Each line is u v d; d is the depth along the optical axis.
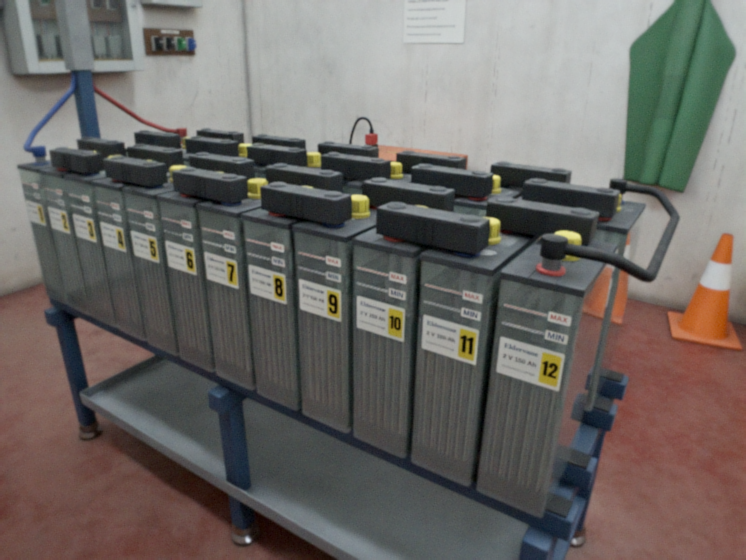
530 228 0.777
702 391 1.889
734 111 2.172
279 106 3.494
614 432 1.675
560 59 2.484
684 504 1.392
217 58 3.326
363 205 0.867
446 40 2.750
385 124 3.106
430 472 0.867
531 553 0.766
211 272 0.981
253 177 1.105
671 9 2.150
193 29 3.132
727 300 2.207
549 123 2.603
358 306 0.809
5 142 2.420
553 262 0.651
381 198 0.904
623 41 2.317
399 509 1.177
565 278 0.645
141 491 1.412
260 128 3.644
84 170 1.148
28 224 2.591
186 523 1.318
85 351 2.084
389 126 3.095
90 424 1.594
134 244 1.095
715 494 1.424
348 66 3.119
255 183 0.974
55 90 2.557
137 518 1.326
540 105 2.600
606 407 0.996
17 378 1.894
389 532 1.118
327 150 1.307
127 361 2.023
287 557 1.233
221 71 3.375
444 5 2.698
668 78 2.172
